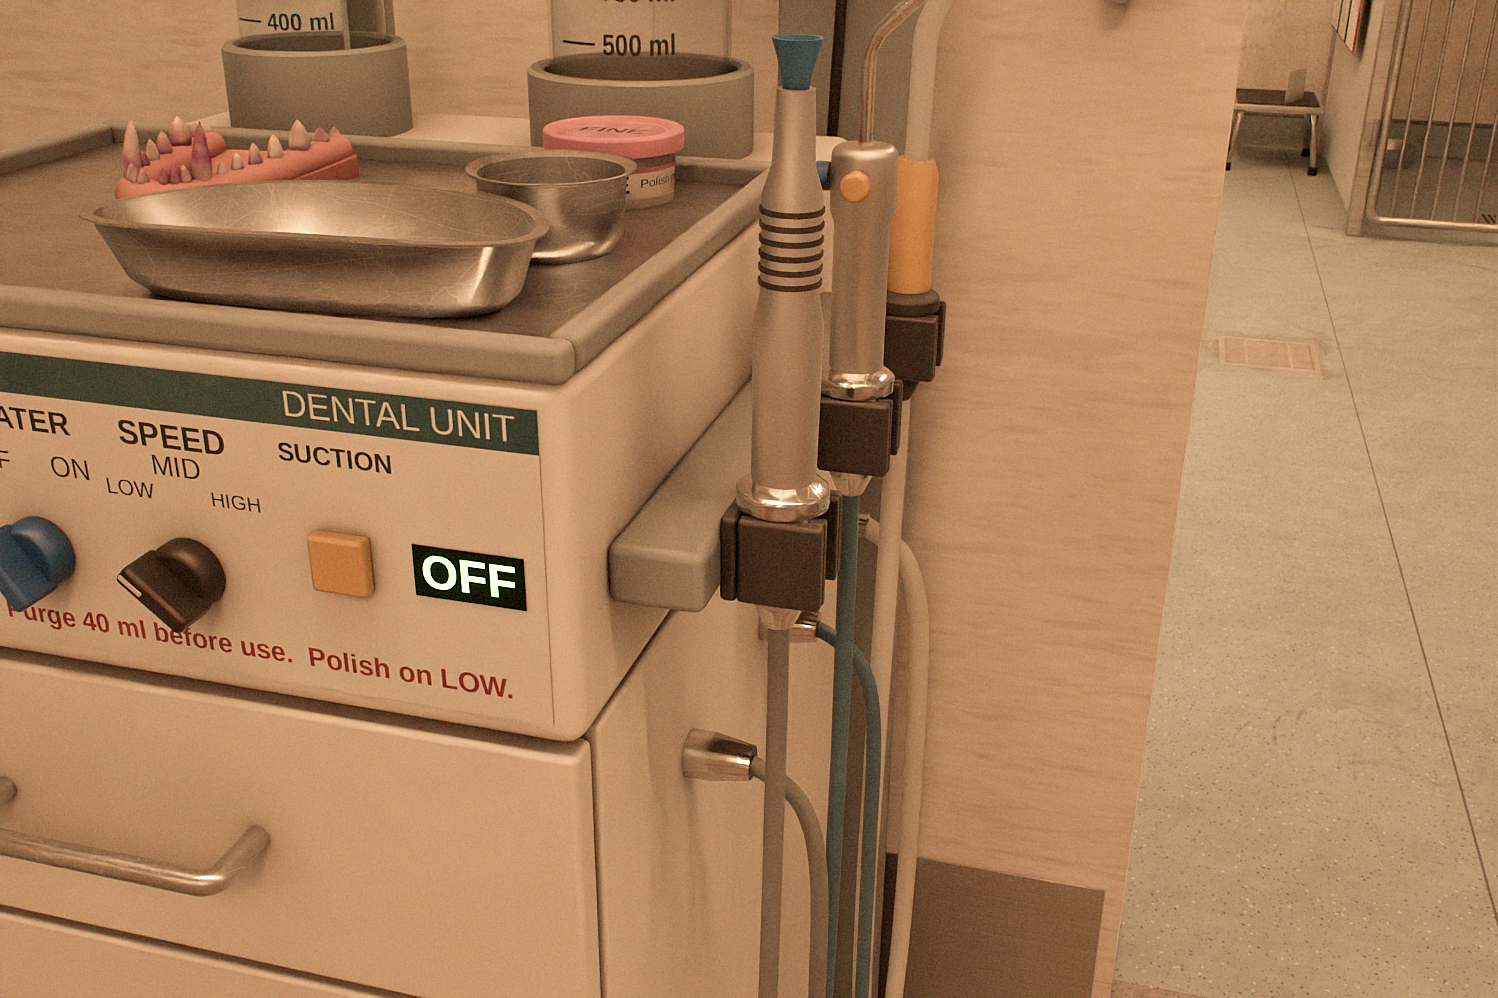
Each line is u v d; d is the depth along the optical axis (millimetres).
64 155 787
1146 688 1091
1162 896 1531
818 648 949
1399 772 1738
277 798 578
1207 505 2431
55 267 588
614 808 573
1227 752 1773
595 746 548
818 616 775
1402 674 1942
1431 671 1950
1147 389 1004
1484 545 2300
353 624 533
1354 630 2050
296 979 618
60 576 552
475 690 530
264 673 554
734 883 793
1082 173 960
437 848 565
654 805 627
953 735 1152
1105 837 1151
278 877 595
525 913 566
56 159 781
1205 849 1603
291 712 560
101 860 568
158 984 642
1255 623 2066
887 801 1138
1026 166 968
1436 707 1869
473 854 561
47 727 598
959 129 970
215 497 528
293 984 618
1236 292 3577
